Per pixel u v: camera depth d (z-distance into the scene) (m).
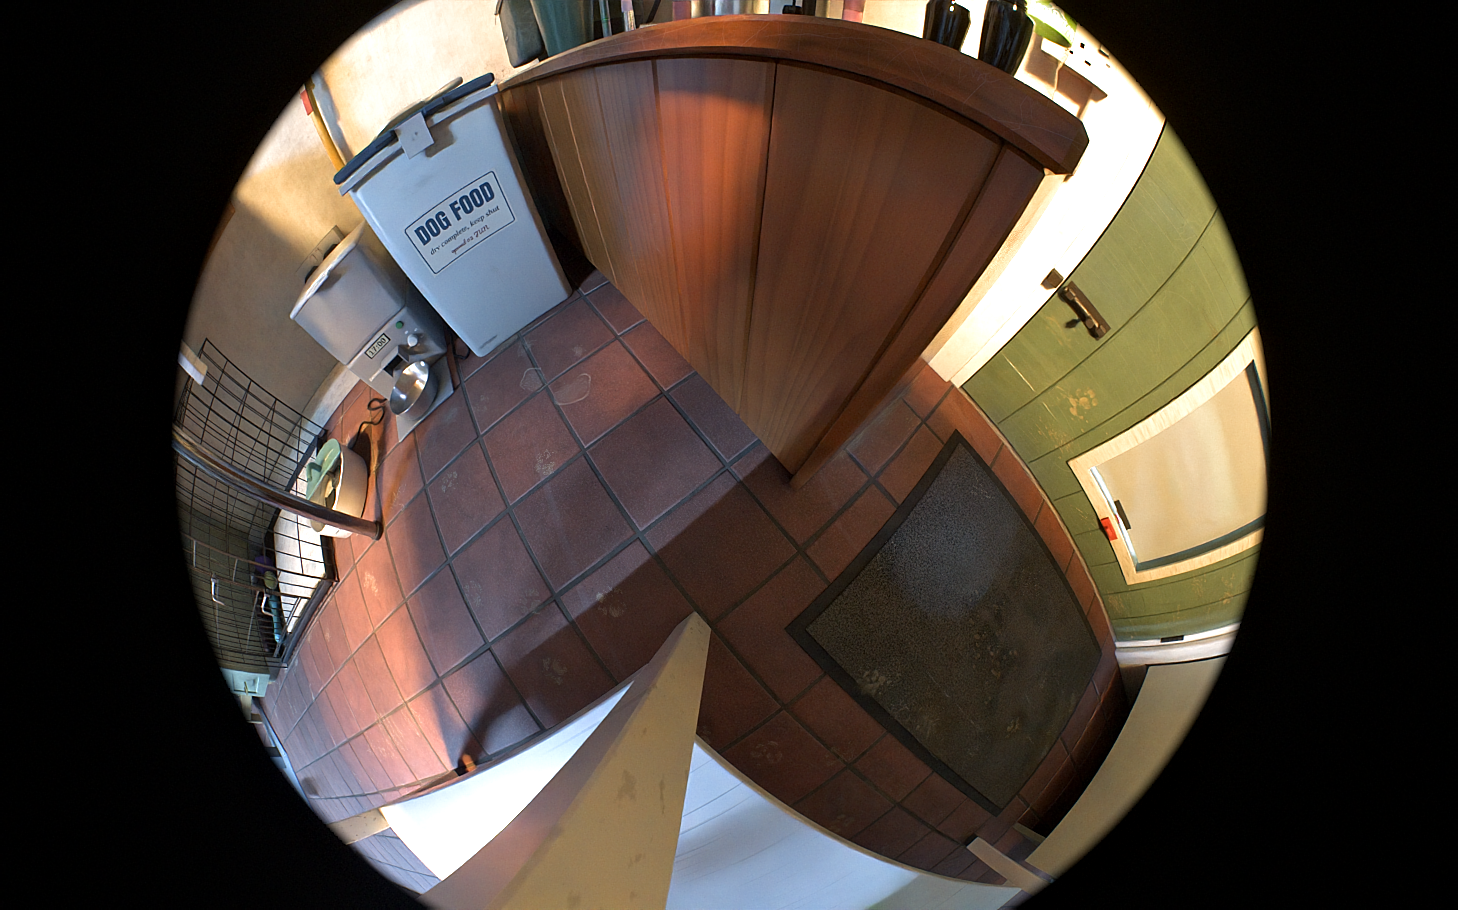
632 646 0.368
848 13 0.063
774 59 0.083
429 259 0.322
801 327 0.221
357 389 0.534
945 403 0.508
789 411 0.318
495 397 0.509
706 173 0.180
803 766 0.297
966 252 0.094
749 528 0.431
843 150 0.103
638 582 0.401
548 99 0.235
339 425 0.492
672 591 0.398
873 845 0.208
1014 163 0.052
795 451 0.365
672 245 0.289
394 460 0.459
